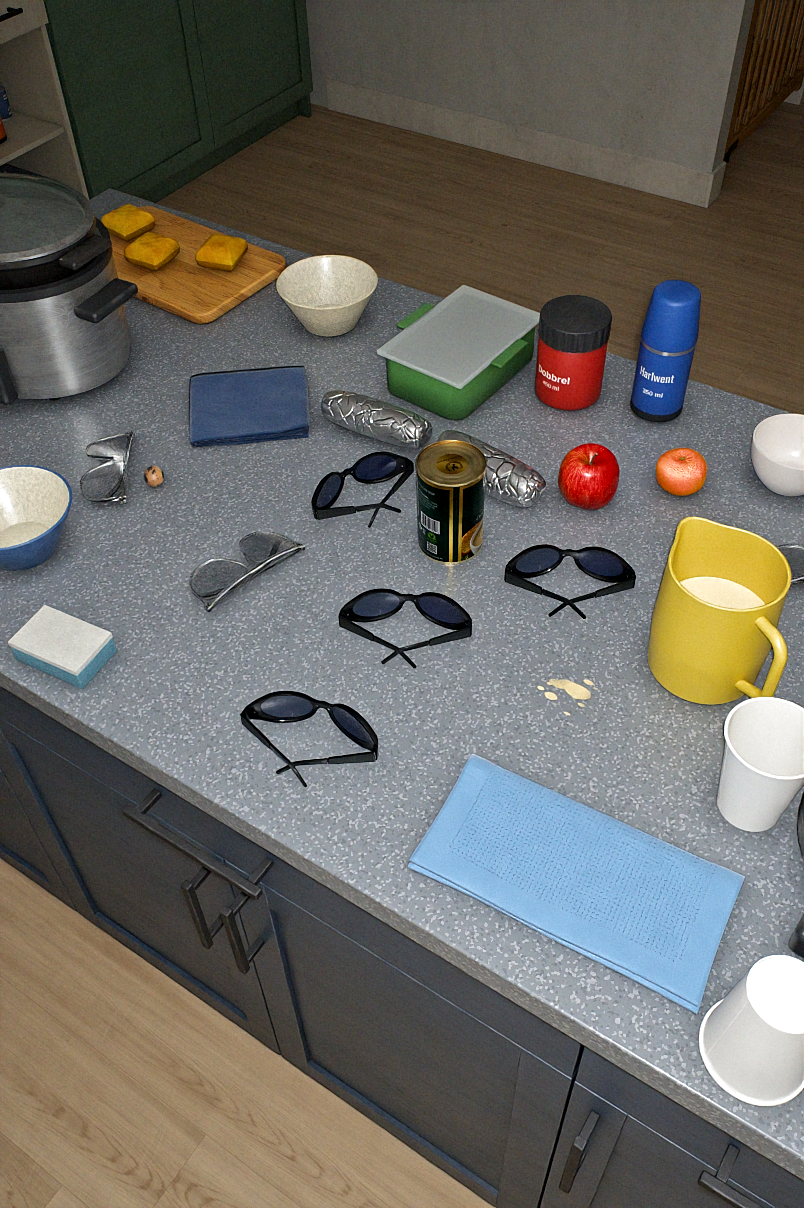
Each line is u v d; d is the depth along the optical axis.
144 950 1.759
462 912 0.971
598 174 3.852
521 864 0.992
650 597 1.228
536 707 1.126
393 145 4.102
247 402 1.489
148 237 1.707
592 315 1.398
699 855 1.003
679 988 0.907
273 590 1.251
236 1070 1.776
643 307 3.294
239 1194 1.649
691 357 1.379
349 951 1.183
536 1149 1.256
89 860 1.616
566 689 1.140
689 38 3.393
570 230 3.626
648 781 1.060
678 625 1.059
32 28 3.041
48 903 1.990
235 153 4.085
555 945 0.947
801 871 0.989
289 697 1.098
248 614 1.227
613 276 3.420
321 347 1.586
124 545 1.310
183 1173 1.672
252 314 1.652
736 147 3.779
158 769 1.090
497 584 1.248
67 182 3.465
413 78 4.045
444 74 3.961
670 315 1.324
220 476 1.393
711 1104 0.855
